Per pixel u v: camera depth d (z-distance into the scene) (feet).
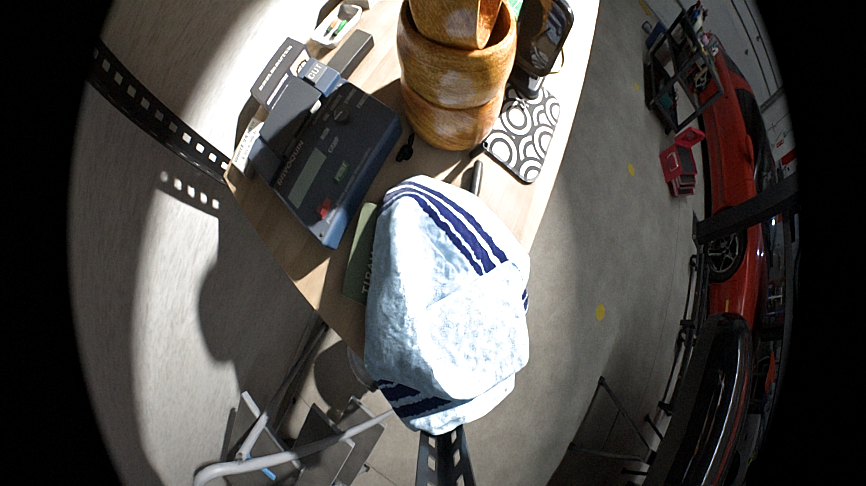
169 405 0.769
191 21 0.432
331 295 0.955
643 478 2.815
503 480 3.223
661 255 3.912
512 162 1.045
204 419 1.325
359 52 1.094
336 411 3.469
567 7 0.645
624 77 4.840
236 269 1.555
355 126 0.927
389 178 1.044
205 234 1.104
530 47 0.931
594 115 4.502
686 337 3.097
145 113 0.344
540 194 1.032
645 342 3.573
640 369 3.469
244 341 1.937
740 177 2.046
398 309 0.674
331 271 0.973
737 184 2.214
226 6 0.599
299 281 0.964
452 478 0.539
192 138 0.731
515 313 0.790
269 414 1.358
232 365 1.788
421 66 0.659
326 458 1.964
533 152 1.056
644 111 4.652
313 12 1.207
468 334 0.765
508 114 1.091
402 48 0.675
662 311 3.671
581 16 1.309
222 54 0.741
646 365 3.472
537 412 3.459
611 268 3.886
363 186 0.942
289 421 3.379
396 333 0.668
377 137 0.917
